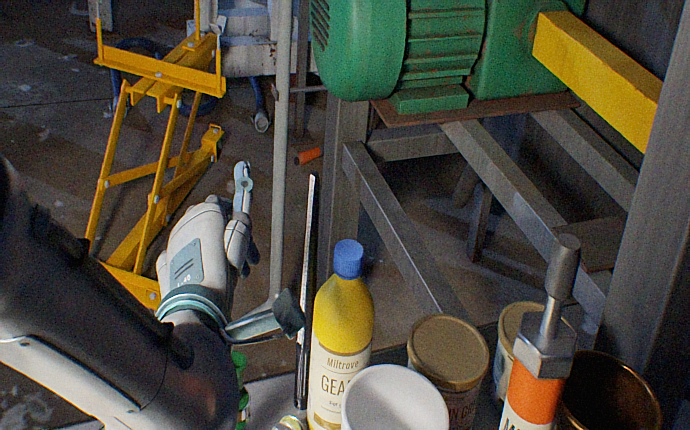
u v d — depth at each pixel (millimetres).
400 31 1474
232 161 3155
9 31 3877
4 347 336
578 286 1271
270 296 2272
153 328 412
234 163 3145
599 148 1599
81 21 4075
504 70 1659
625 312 1008
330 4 1495
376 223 1901
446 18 1538
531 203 1399
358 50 1463
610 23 1638
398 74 1525
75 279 349
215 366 497
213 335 502
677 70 885
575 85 1501
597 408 840
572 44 1499
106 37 3947
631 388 813
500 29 1608
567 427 765
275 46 3225
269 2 3183
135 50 3873
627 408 817
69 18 4087
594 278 1242
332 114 2097
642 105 1328
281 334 506
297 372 890
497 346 942
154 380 421
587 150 1616
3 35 3833
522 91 1705
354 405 824
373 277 2668
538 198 1415
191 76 2496
